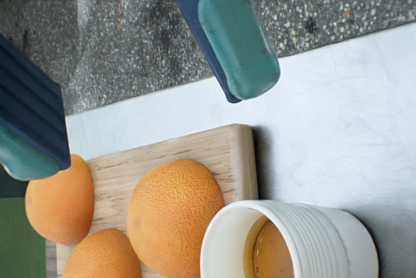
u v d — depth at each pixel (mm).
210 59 117
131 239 356
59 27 2708
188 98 403
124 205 428
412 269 269
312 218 263
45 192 459
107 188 448
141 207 347
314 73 317
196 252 336
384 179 282
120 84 2276
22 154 128
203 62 1884
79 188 459
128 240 421
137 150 418
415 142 270
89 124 511
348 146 299
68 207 456
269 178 341
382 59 285
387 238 280
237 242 294
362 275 269
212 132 354
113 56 2323
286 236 245
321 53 314
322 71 313
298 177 324
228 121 370
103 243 416
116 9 2315
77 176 463
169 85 2024
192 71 1927
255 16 112
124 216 428
